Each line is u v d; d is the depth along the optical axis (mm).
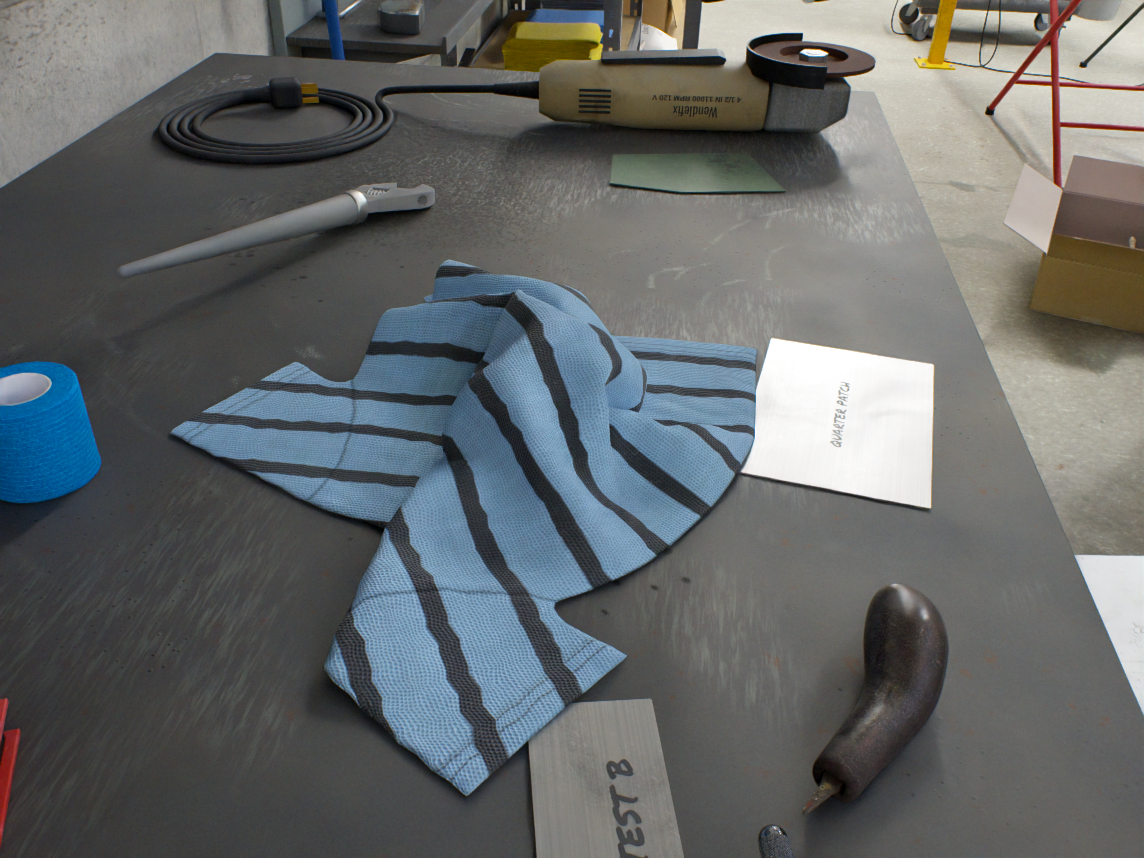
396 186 852
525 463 491
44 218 789
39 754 383
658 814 366
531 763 383
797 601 461
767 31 5154
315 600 454
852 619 453
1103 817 372
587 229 799
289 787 374
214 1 1246
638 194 862
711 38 5006
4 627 435
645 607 455
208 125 979
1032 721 408
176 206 815
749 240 790
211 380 602
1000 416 592
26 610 444
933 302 710
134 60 1079
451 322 609
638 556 477
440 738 390
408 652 419
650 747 390
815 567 480
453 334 607
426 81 1120
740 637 442
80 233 768
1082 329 2609
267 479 521
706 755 390
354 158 916
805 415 586
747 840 361
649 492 517
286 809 366
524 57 2377
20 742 387
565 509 478
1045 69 4685
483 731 393
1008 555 491
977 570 482
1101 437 2203
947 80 4493
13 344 630
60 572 464
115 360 618
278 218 726
